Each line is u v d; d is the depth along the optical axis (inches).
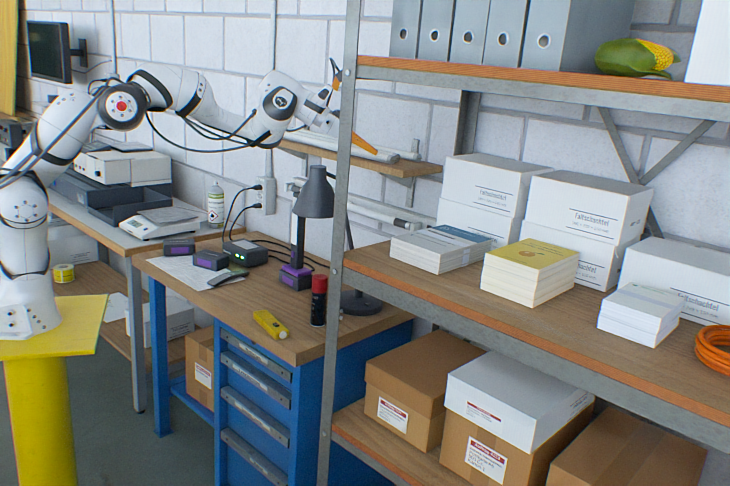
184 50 105.31
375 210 76.91
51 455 61.65
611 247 49.98
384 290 51.44
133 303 89.36
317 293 64.48
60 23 120.52
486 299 47.48
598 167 57.26
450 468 54.47
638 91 34.24
